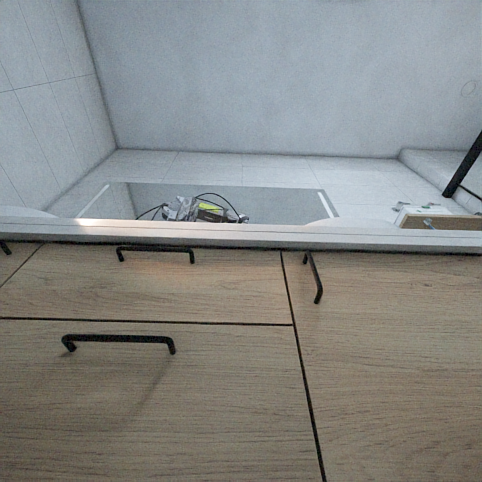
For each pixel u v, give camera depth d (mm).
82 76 1792
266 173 2013
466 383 327
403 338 375
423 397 311
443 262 515
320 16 1755
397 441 275
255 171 2036
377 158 2386
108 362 331
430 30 1802
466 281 474
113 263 478
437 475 254
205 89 2040
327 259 510
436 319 404
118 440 267
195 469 251
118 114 2161
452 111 2139
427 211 1310
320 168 2137
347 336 374
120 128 2235
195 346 353
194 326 378
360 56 1899
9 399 293
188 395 304
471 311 419
